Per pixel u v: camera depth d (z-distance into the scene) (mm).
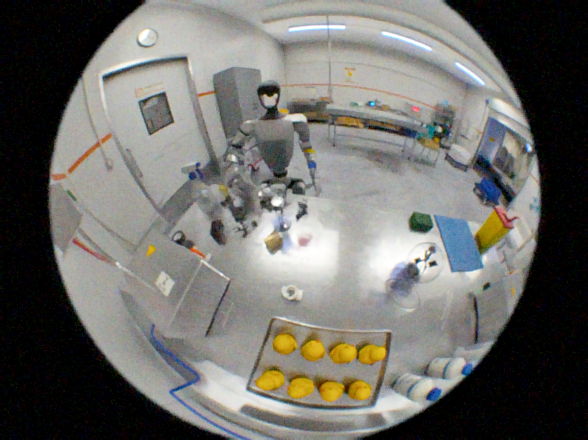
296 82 4384
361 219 477
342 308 275
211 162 2266
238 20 1256
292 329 245
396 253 361
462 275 221
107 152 506
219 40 1246
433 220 424
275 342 183
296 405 78
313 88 4416
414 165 2412
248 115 2115
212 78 1569
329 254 393
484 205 1276
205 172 2168
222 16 915
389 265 338
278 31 2178
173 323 135
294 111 5272
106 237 472
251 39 1906
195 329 183
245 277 351
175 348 153
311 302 296
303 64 3804
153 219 1202
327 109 2537
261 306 291
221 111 1952
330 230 456
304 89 4524
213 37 1106
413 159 2627
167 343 153
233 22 1203
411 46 1582
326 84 4181
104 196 539
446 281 238
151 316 124
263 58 2643
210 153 2132
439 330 139
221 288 296
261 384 107
